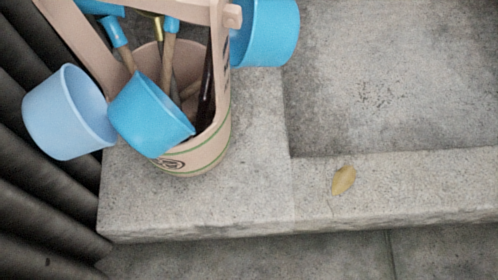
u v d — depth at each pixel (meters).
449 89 1.196
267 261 1.069
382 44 1.260
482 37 1.264
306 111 1.177
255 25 0.672
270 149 1.022
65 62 0.877
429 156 1.001
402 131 1.148
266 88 1.085
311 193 0.977
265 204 0.971
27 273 0.709
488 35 1.266
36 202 0.723
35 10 0.756
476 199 0.959
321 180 0.988
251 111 1.062
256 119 1.053
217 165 1.011
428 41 1.262
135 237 1.034
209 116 0.972
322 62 1.240
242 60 0.704
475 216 1.010
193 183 0.996
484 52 1.243
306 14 1.309
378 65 1.231
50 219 0.767
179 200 0.982
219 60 0.649
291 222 0.972
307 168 1.000
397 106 1.178
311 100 1.190
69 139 0.654
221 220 0.962
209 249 1.085
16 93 0.685
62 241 0.851
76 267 0.857
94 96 0.763
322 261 1.065
